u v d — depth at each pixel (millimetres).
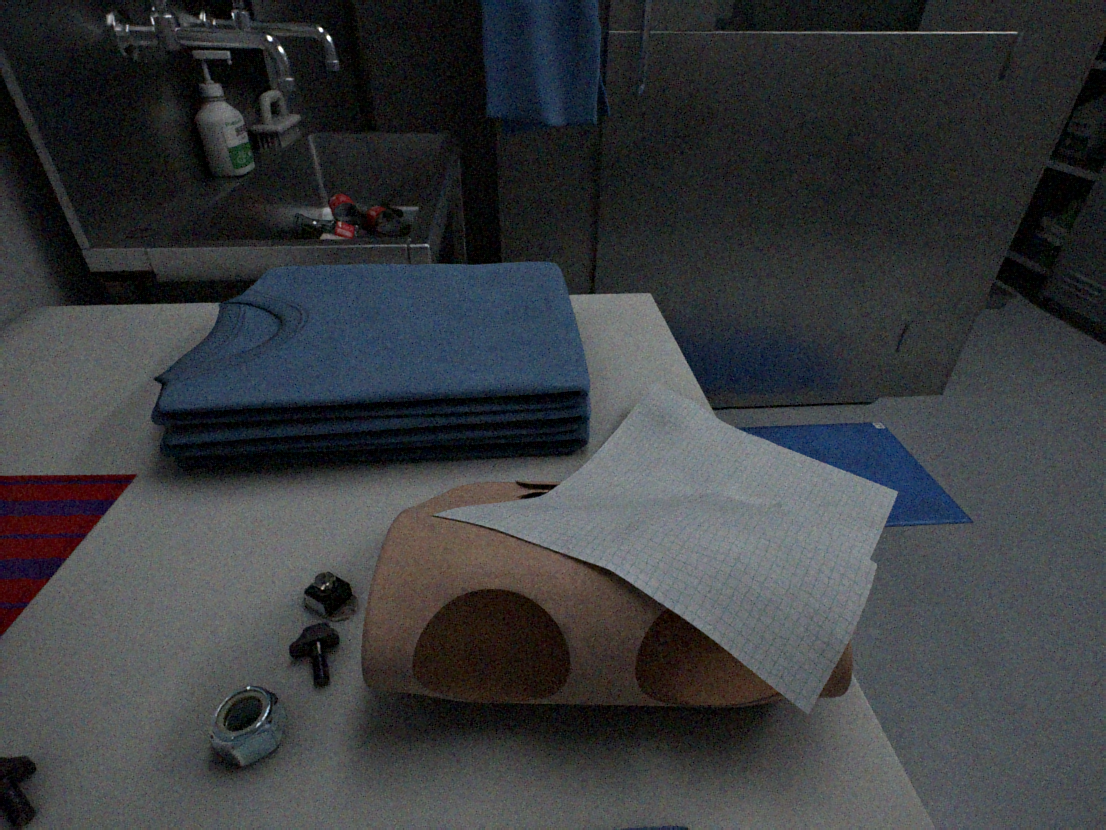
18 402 549
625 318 705
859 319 1821
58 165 689
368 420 457
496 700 301
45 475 465
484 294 615
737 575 277
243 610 365
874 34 1396
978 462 1764
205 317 697
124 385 574
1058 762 1070
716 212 1602
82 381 579
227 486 457
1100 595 1372
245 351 521
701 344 1827
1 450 491
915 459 1768
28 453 488
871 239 1679
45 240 747
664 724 310
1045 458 1782
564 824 272
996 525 1551
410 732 305
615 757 296
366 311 576
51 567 390
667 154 1509
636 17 1340
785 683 262
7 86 636
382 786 284
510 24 1293
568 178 1563
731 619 266
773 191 1582
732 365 1879
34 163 735
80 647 344
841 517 434
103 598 372
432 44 2386
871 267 1727
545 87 1340
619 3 1323
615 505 371
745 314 1781
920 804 281
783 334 1830
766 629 267
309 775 288
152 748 298
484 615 362
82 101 733
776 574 280
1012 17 1400
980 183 1657
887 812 278
